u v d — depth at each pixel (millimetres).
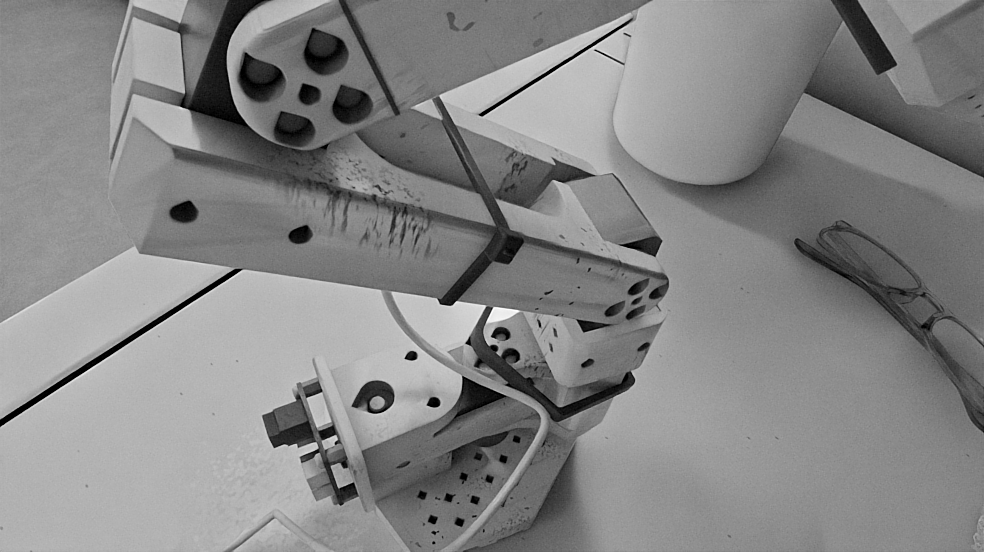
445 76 97
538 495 252
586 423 250
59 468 266
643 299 177
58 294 322
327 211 111
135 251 342
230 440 278
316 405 290
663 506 268
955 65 164
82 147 1707
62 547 246
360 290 334
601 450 283
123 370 297
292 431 206
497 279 145
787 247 368
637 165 408
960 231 383
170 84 101
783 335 328
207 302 324
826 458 285
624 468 278
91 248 1484
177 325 314
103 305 319
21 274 1426
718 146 358
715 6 300
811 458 285
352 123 99
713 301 340
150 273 333
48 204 1568
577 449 283
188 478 266
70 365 297
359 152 121
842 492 275
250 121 92
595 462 279
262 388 295
